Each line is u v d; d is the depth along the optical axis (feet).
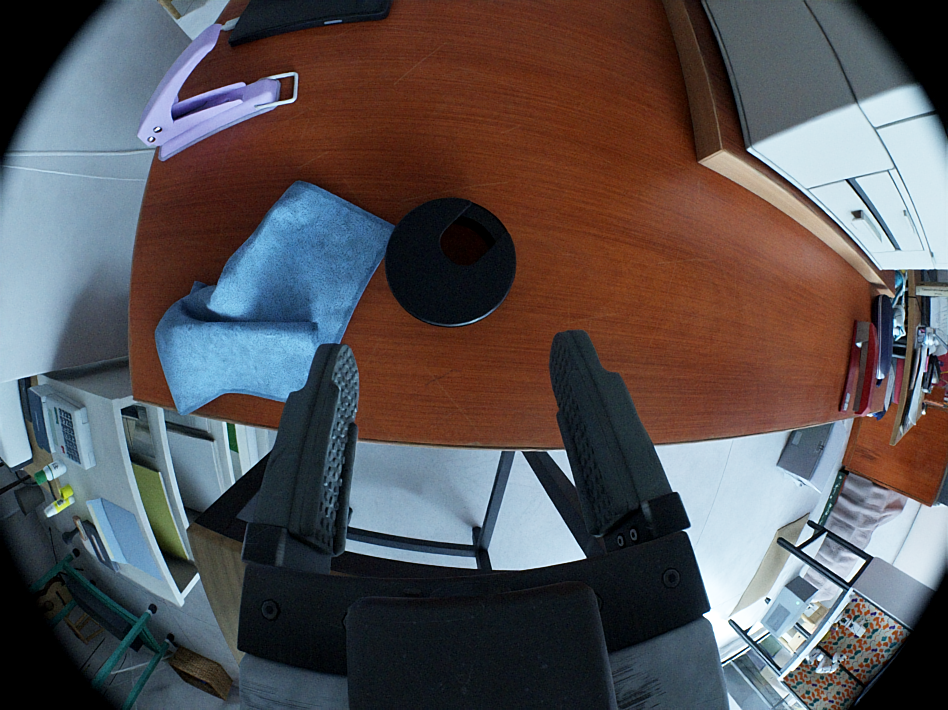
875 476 3.576
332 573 0.724
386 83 0.564
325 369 0.327
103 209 0.967
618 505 0.228
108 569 2.640
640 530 0.216
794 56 0.298
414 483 3.210
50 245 0.601
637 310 0.704
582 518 1.323
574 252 0.668
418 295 0.566
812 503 4.737
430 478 3.225
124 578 2.728
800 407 0.863
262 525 0.193
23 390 0.612
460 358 0.664
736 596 4.670
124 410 1.164
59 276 0.719
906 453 2.742
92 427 0.843
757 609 5.173
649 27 0.611
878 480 3.443
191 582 1.210
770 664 2.918
